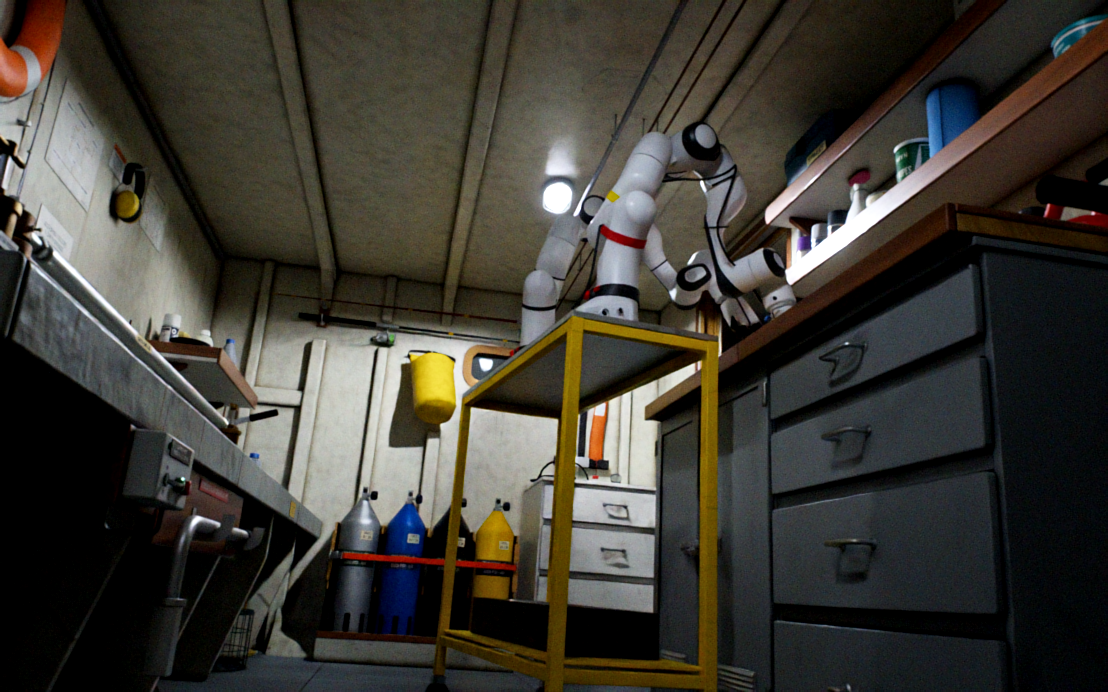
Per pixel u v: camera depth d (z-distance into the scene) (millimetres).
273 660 3627
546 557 3835
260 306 4453
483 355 4687
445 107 2976
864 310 1553
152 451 1165
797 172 2846
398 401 4490
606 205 2261
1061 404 1216
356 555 3867
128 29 2676
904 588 1332
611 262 2152
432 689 2553
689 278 2731
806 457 1700
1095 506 1182
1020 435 1191
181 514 1570
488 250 4191
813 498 1690
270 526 2901
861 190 2548
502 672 3810
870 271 1457
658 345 1991
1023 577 1133
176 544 1442
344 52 2716
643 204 2124
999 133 1802
